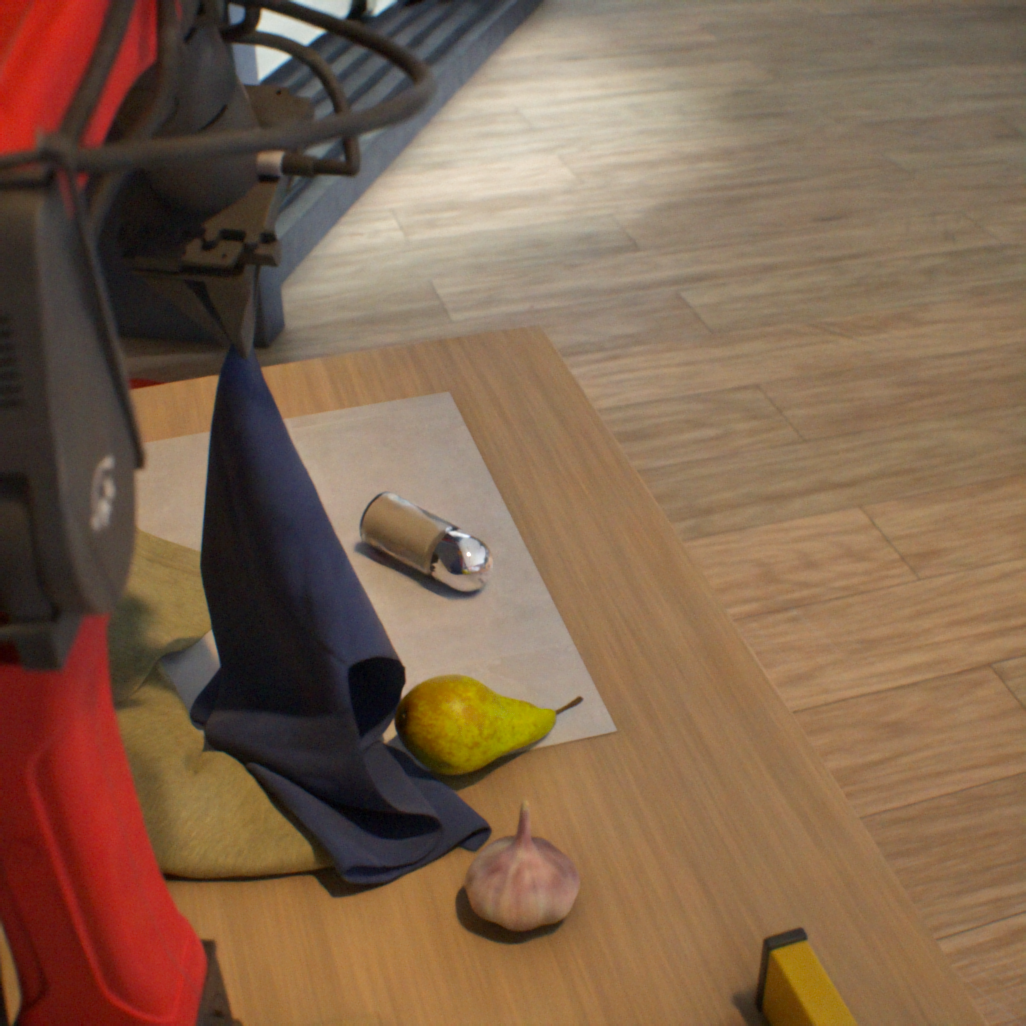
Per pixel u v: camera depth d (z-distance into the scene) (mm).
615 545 1068
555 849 780
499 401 1244
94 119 462
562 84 4331
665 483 2511
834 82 4325
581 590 1024
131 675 942
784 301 3079
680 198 3560
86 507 395
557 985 744
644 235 3377
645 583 1029
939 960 745
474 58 4416
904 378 2796
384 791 843
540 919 757
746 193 3582
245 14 595
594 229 3411
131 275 2940
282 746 844
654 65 4477
